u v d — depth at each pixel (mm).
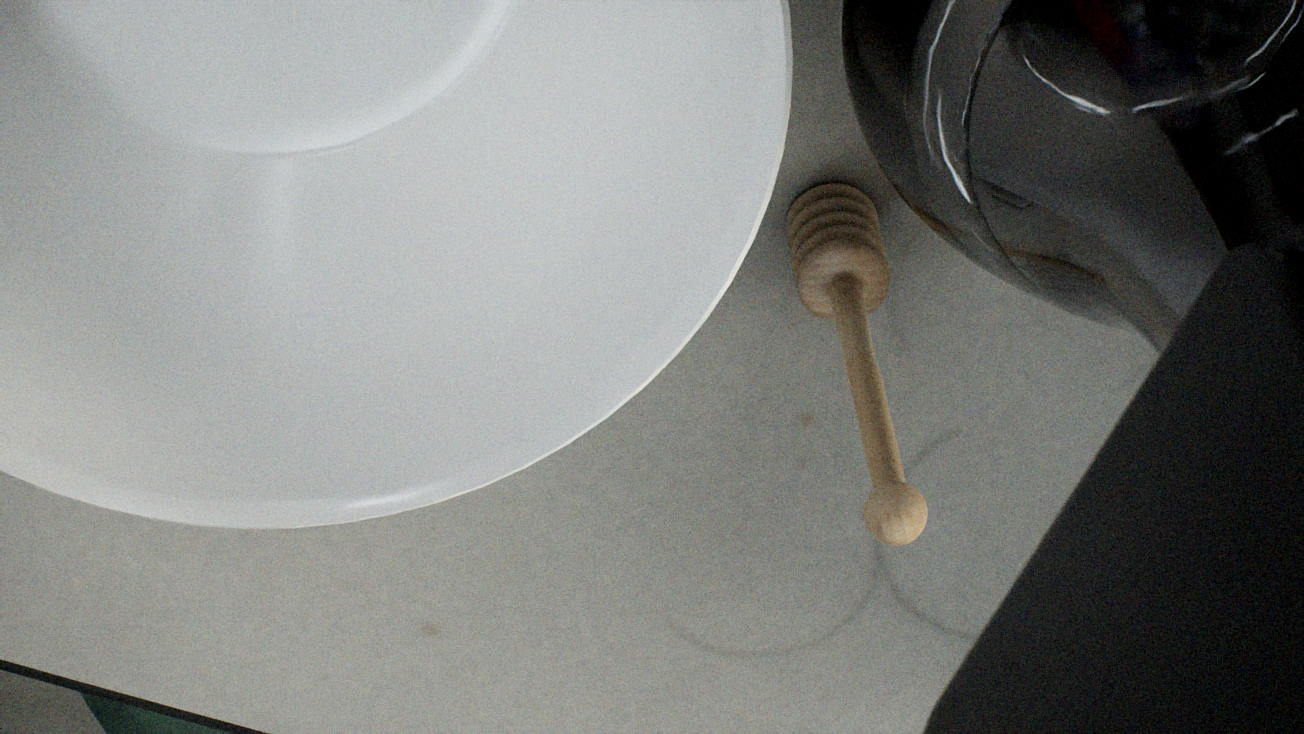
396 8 619
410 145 633
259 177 636
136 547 710
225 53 623
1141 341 693
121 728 1129
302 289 630
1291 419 109
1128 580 117
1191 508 114
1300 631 104
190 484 608
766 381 693
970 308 685
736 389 694
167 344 623
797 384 694
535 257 618
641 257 598
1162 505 117
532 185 620
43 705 1737
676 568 724
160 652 729
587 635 734
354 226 633
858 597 732
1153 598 115
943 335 689
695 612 732
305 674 736
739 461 706
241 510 607
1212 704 108
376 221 632
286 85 628
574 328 606
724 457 705
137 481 605
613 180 608
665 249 593
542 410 603
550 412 602
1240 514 110
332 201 634
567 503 710
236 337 627
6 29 612
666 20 590
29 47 617
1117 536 119
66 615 721
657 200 598
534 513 711
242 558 714
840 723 756
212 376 623
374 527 711
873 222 660
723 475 708
